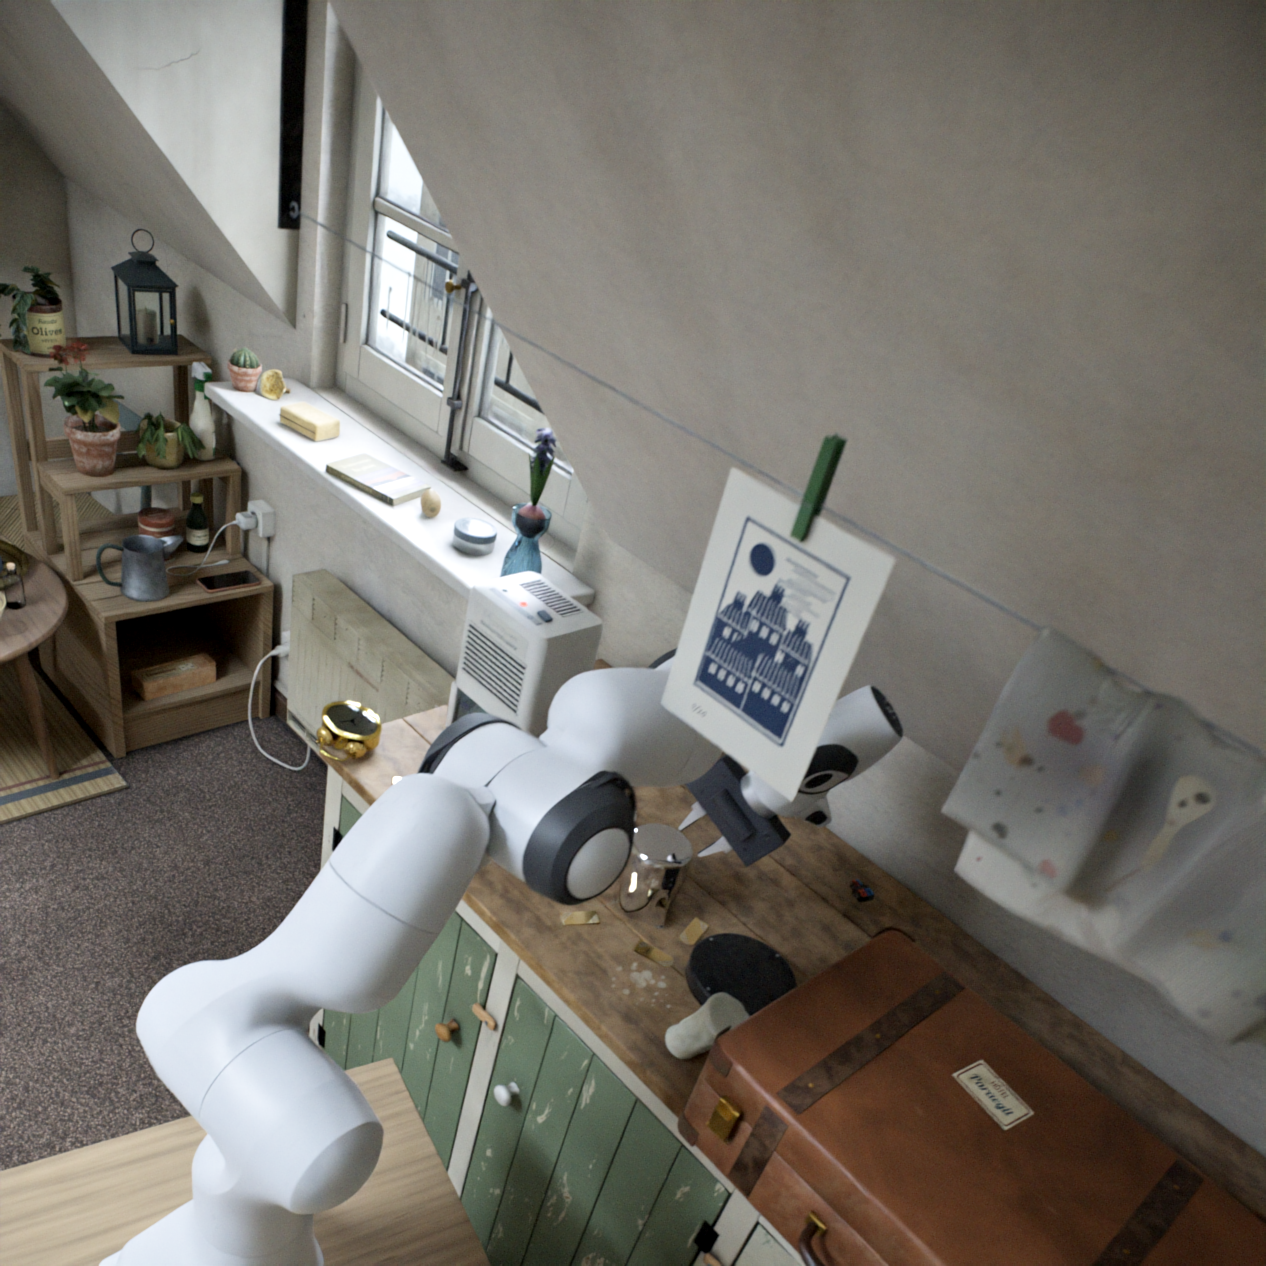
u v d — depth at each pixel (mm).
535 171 1025
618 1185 1405
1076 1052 1415
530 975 1402
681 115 799
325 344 2344
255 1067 842
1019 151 605
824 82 671
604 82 835
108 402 2368
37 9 1831
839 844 1663
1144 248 596
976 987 1473
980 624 1096
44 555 2637
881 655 1360
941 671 1262
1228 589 772
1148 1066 1424
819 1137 1032
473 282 1940
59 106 2300
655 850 1380
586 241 1061
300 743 2937
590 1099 1388
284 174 1047
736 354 1022
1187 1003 625
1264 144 502
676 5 712
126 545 2526
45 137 2694
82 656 2667
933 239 710
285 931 854
